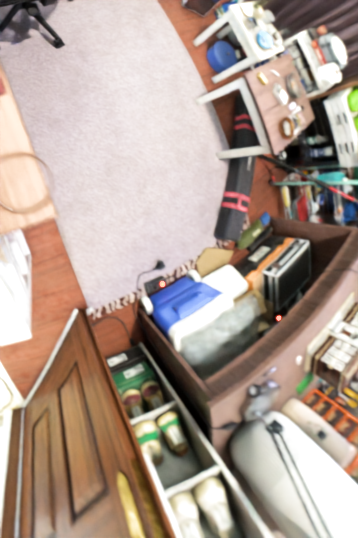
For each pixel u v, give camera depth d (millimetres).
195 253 1031
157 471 310
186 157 1123
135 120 1163
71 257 1058
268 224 1032
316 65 671
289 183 906
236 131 1105
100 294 1018
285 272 678
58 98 1190
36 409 739
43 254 1070
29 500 268
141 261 1040
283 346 313
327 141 730
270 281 717
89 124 1165
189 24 1266
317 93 684
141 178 1113
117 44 1236
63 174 1127
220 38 1239
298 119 709
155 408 568
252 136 1027
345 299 294
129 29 1252
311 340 285
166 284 1015
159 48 1230
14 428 721
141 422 467
